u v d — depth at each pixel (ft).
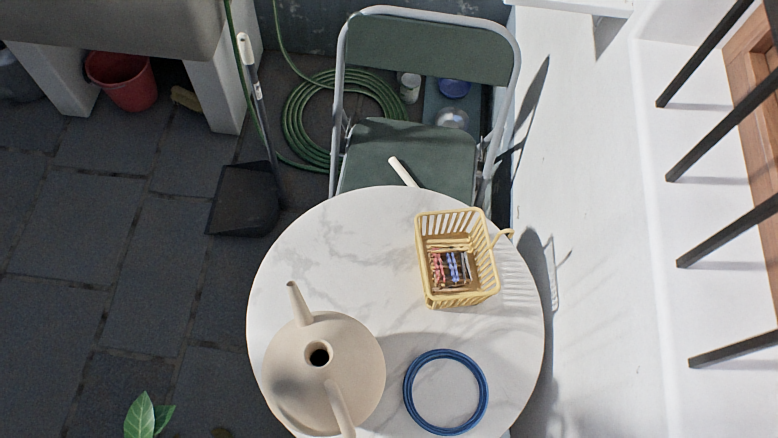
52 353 5.614
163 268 6.059
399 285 3.543
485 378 3.269
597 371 2.750
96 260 6.071
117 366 5.586
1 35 5.429
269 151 5.244
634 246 2.514
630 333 2.445
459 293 3.523
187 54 5.371
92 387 5.484
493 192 6.063
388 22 4.180
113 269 6.036
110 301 5.889
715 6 2.597
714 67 2.775
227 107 6.306
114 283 5.978
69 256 6.077
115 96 6.573
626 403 2.396
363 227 3.712
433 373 3.308
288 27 7.040
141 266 6.059
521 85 5.327
